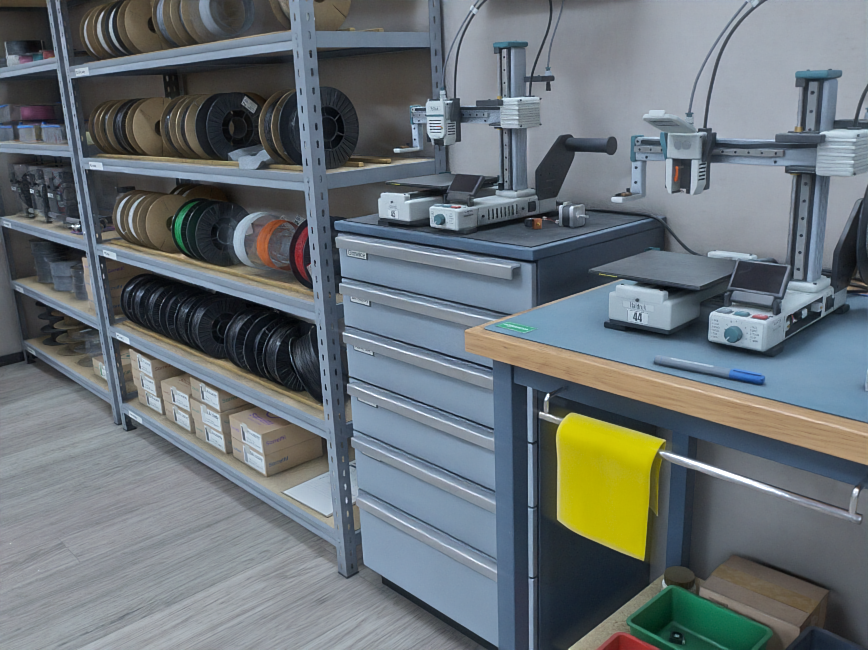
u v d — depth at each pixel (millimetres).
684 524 1740
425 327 1680
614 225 1604
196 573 2212
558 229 1588
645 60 1655
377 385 1855
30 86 3920
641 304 1153
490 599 1727
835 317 1212
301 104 1822
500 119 1624
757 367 1020
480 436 1591
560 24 1788
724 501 1755
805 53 1420
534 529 1583
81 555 2321
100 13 2626
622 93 1713
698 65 1573
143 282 2925
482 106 1655
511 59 1604
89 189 2955
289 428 2516
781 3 1430
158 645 1921
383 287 1758
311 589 2119
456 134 1694
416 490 1835
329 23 1913
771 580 1588
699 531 1822
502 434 1276
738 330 1051
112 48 2613
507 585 1352
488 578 1716
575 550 1696
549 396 1136
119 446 3054
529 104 1570
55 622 2020
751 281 1088
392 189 2342
